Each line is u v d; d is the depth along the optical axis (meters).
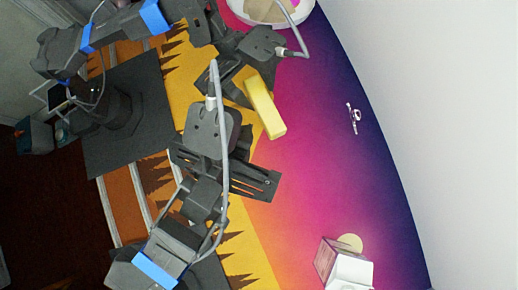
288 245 0.703
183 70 0.788
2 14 0.716
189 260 0.209
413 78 0.505
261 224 0.713
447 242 0.544
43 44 0.331
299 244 0.703
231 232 0.710
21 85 1.200
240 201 0.724
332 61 0.789
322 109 0.764
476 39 0.297
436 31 0.377
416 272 0.680
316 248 0.700
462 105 0.384
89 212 1.589
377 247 0.697
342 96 0.770
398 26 0.479
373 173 0.732
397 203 0.717
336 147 0.745
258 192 0.295
